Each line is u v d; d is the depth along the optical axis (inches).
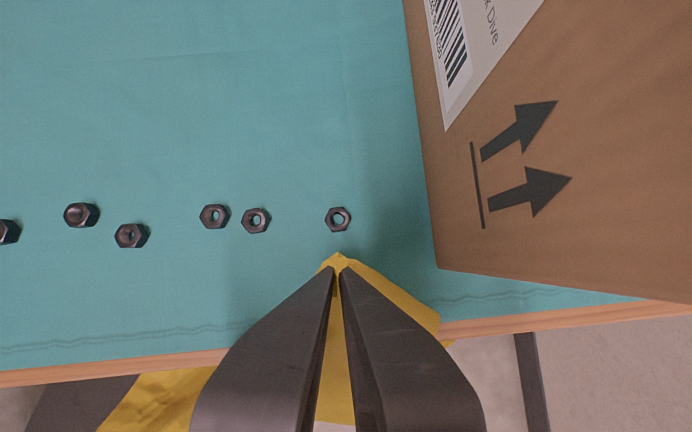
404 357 2.71
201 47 7.06
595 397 24.10
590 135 2.35
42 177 6.62
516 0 3.05
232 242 6.54
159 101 6.88
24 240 6.45
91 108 6.83
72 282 6.37
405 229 6.66
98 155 6.70
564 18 2.50
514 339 34.61
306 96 6.97
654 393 19.35
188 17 7.14
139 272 6.43
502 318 6.51
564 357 27.16
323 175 6.76
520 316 6.52
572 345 26.05
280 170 6.75
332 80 7.03
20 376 6.17
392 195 6.74
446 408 2.23
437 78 5.36
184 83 6.95
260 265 6.50
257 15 7.18
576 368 25.84
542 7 2.73
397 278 6.54
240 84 6.97
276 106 6.93
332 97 6.98
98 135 6.76
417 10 6.15
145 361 6.25
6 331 6.24
